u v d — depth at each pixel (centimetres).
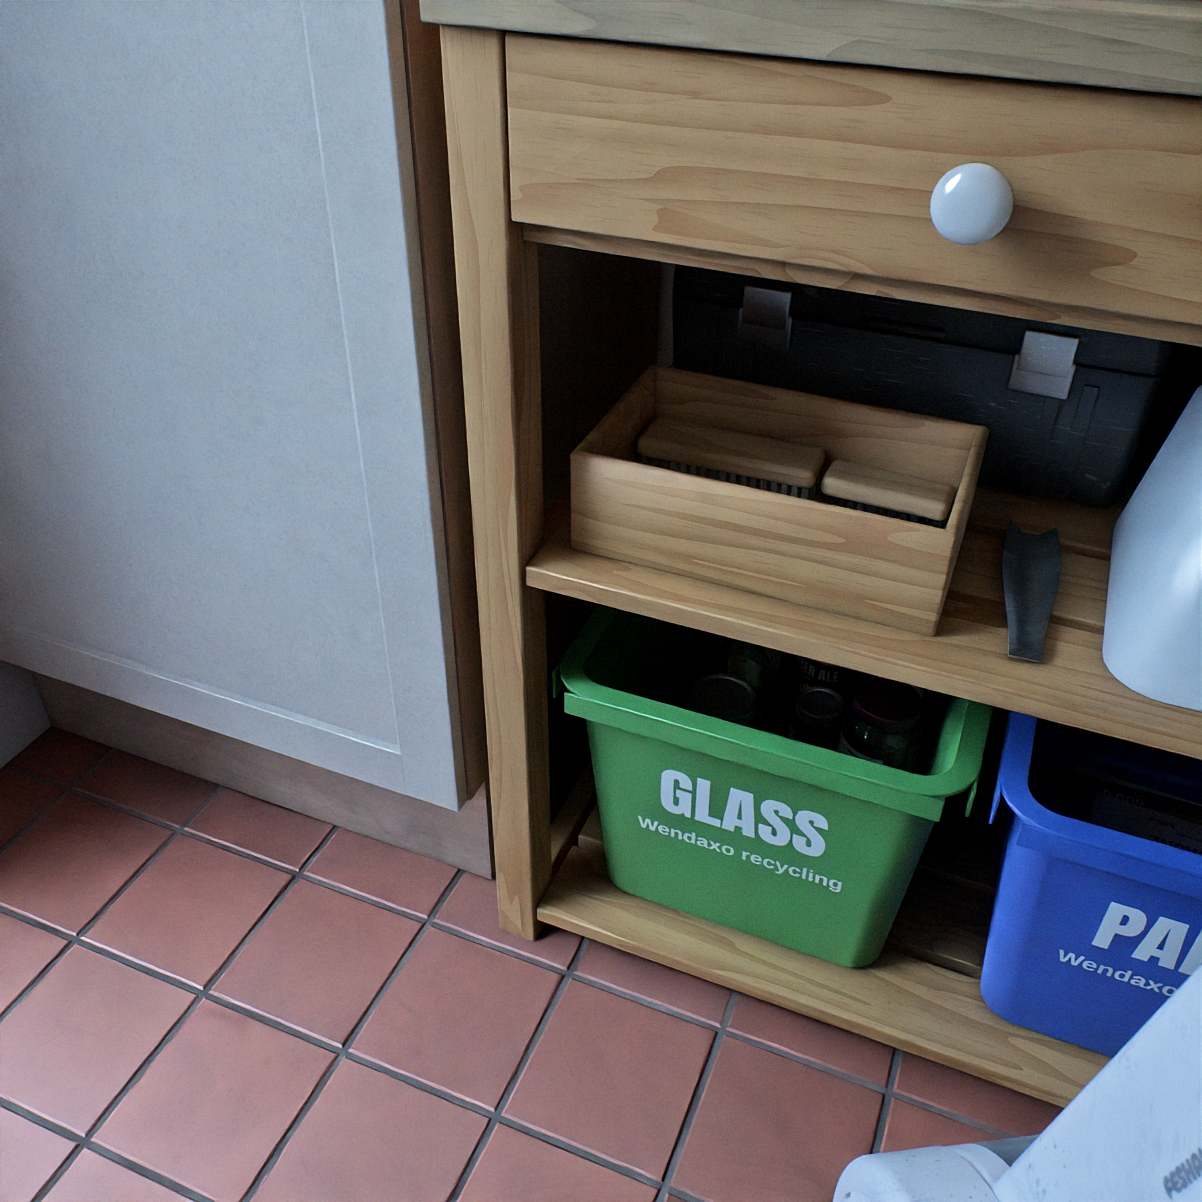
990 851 116.1
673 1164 94.9
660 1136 96.7
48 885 117.3
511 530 83.7
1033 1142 37.1
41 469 102.6
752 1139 96.5
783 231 63.6
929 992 102.6
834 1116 98.3
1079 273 58.8
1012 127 56.3
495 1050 102.9
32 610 115.9
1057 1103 95.7
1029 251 59.2
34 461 102.4
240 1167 94.1
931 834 117.9
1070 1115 31.8
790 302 92.8
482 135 67.5
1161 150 54.4
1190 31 50.4
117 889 117.0
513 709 94.5
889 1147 96.1
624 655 106.0
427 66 71.0
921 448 89.3
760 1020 105.7
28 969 109.2
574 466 83.3
